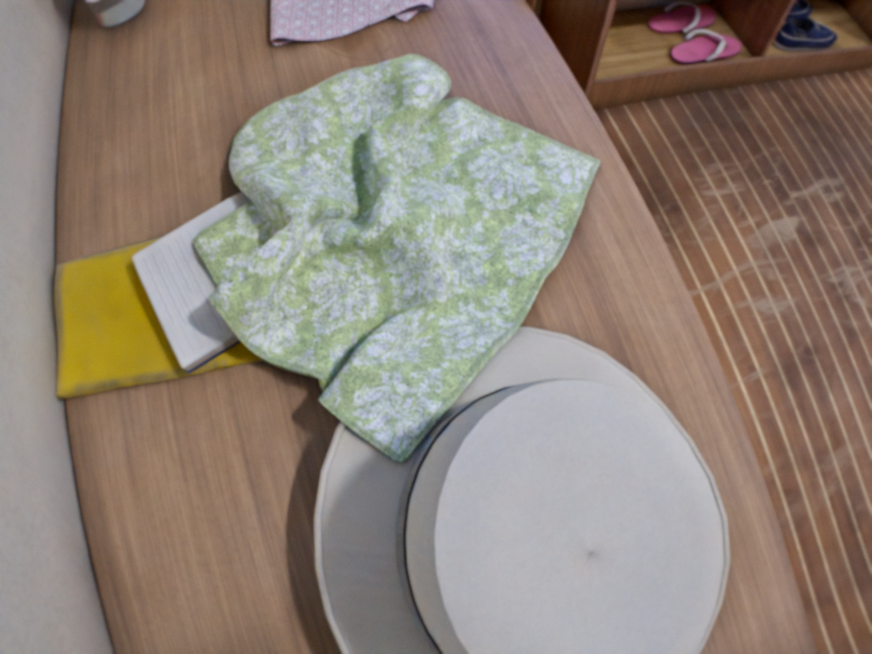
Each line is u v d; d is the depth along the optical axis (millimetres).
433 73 458
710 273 1264
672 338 418
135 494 383
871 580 1004
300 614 356
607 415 269
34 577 295
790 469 1104
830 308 1230
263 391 409
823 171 1369
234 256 420
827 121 1434
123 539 371
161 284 417
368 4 535
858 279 1256
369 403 362
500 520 254
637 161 1368
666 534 260
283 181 425
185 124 494
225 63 519
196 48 529
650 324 422
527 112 490
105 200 469
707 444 391
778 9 1226
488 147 469
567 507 258
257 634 351
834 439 1121
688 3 1416
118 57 533
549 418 267
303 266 418
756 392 1166
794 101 1456
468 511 251
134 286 437
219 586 362
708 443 391
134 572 363
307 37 520
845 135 1418
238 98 502
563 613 246
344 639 318
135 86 515
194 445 396
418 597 280
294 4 534
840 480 1088
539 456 264
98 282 438
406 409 358
